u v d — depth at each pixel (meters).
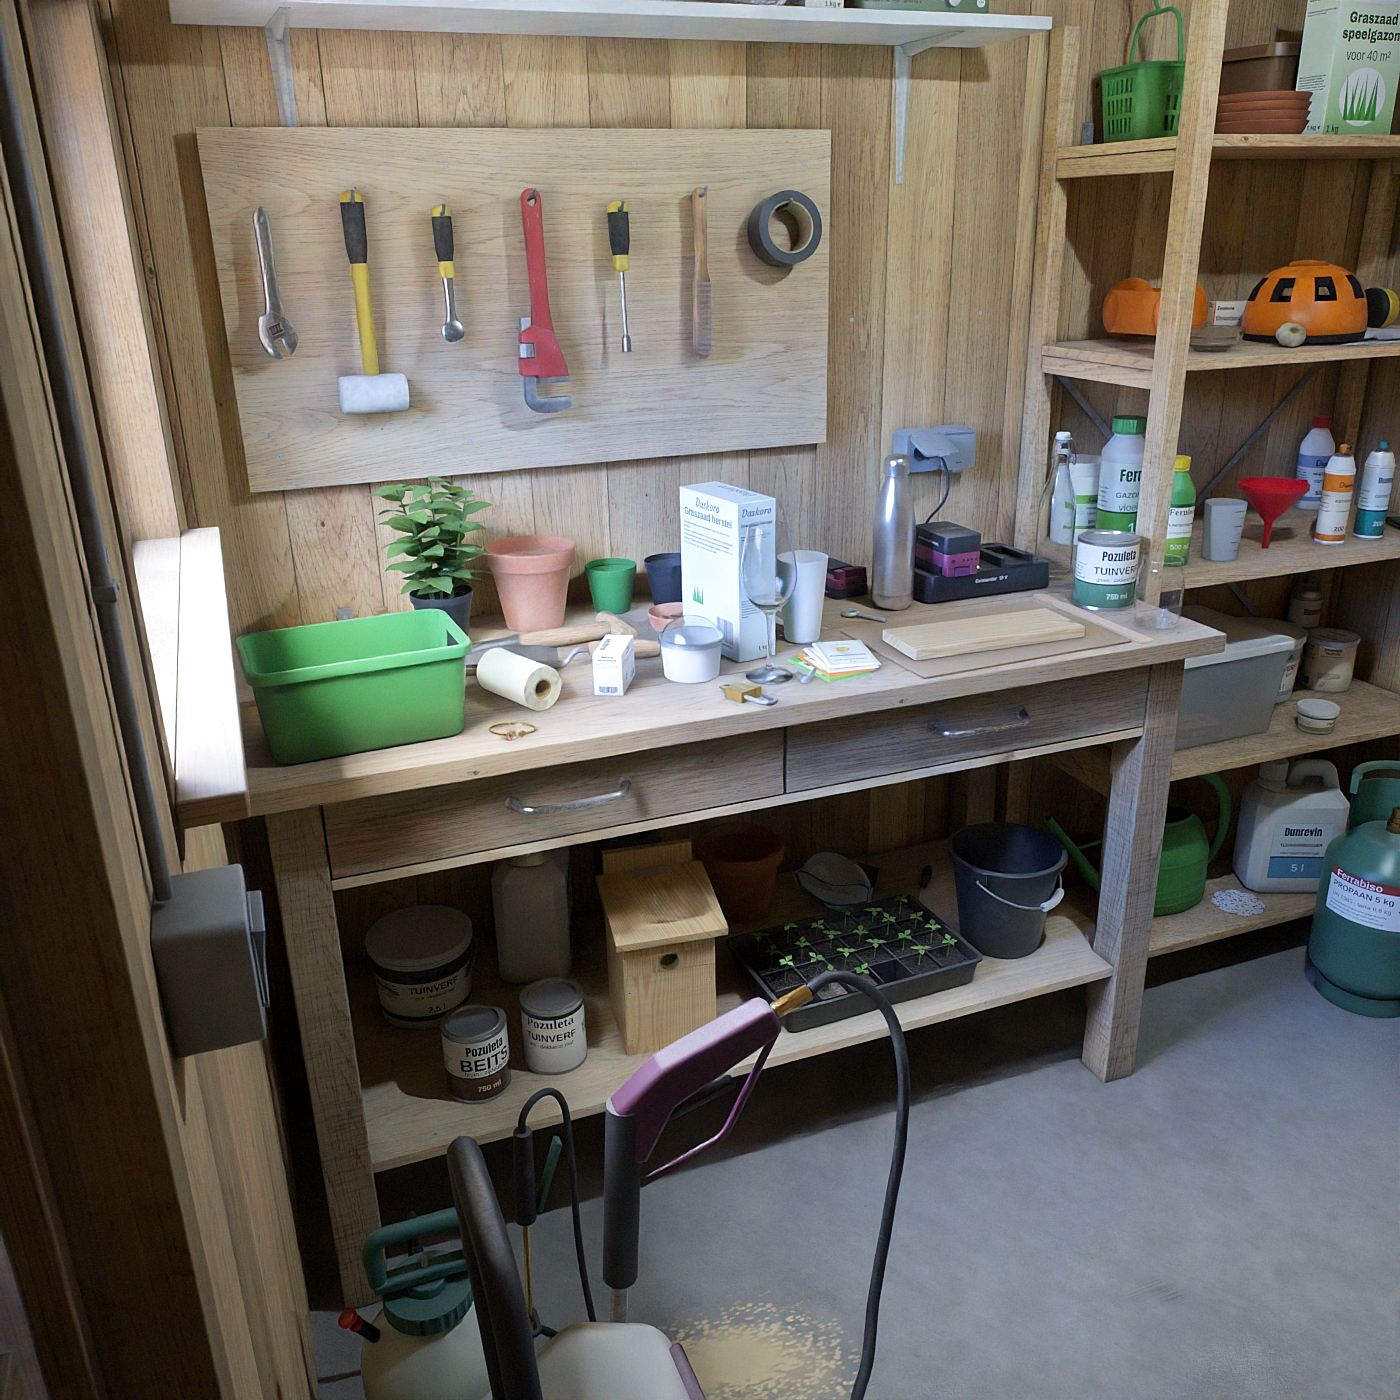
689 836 2.477
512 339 2.003
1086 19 2.209
